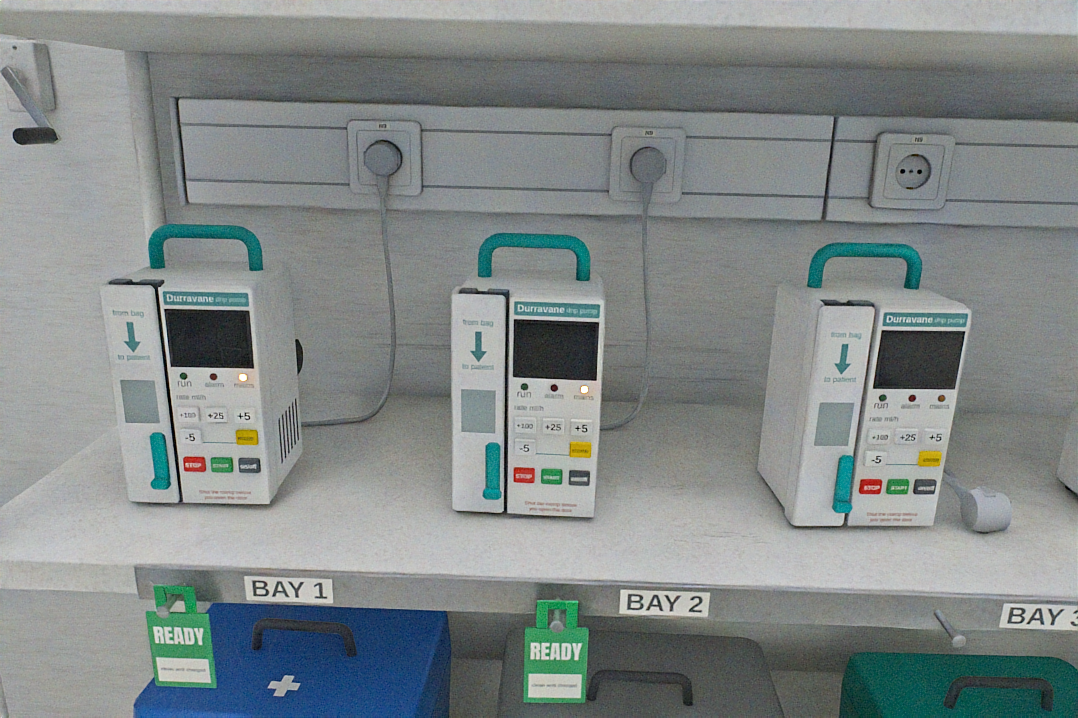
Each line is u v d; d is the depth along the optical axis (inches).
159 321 27.30
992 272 39.60
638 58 32.85
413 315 41.02
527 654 25.07
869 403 27.23
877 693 36.33
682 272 40.01
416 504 29.91
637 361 41.42
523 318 26.72
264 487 28.89
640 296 40.42
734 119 35.90
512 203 37.25
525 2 20.54
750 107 37.64
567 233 39.59
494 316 26.69
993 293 39.90
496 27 21.78
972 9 20.31
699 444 35.98
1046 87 37.04
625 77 37.40
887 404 27.27
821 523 28.44
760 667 38.45
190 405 27.95
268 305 28.35
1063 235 38.98
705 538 28.02
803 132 35.99
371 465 33.07
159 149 38.93
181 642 25.42
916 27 20.46
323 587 25.45
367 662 35.13
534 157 36.62
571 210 37.27
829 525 28.57
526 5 20.56
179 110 36.49
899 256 28.42
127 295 26.72
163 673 25.78
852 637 45.89
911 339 26.56
